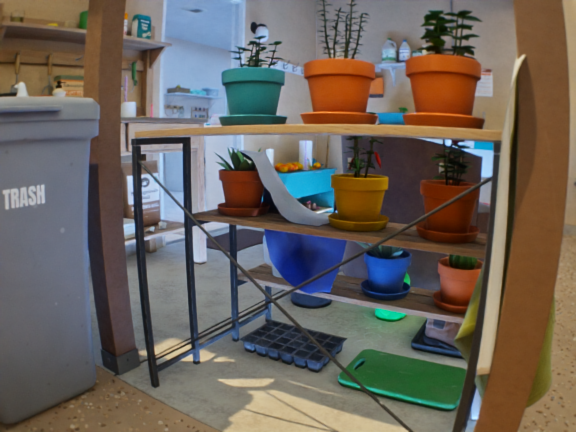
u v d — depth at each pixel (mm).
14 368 927
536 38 551
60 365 1064
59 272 1033
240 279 1584
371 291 1383
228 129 942
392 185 1978
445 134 699
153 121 2136
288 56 4172
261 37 945
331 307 1965
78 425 1012
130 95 2616
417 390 1200
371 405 1182
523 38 563
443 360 1428
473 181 1985
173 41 6225
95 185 1195
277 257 1458
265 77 942
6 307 898
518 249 629
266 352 1490
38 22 1903
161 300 2009
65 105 939
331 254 1367
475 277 1177
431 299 1329
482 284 694
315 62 836
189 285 1362
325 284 1374
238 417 1127
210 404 1185
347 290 1440
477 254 911
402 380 1265
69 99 960
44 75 2045
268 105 978
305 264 1431
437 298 1320
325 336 1571
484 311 698
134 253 2819
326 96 851
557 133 564
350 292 1409
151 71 2654
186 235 1331
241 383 1311
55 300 1032
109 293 1256
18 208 897
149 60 2622
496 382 675
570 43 3179
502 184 617
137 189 1129
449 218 977
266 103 973
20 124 844
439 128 703
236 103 972
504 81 3639
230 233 1528
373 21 4231
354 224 1092
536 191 599
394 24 4118
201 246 2610
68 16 2087
